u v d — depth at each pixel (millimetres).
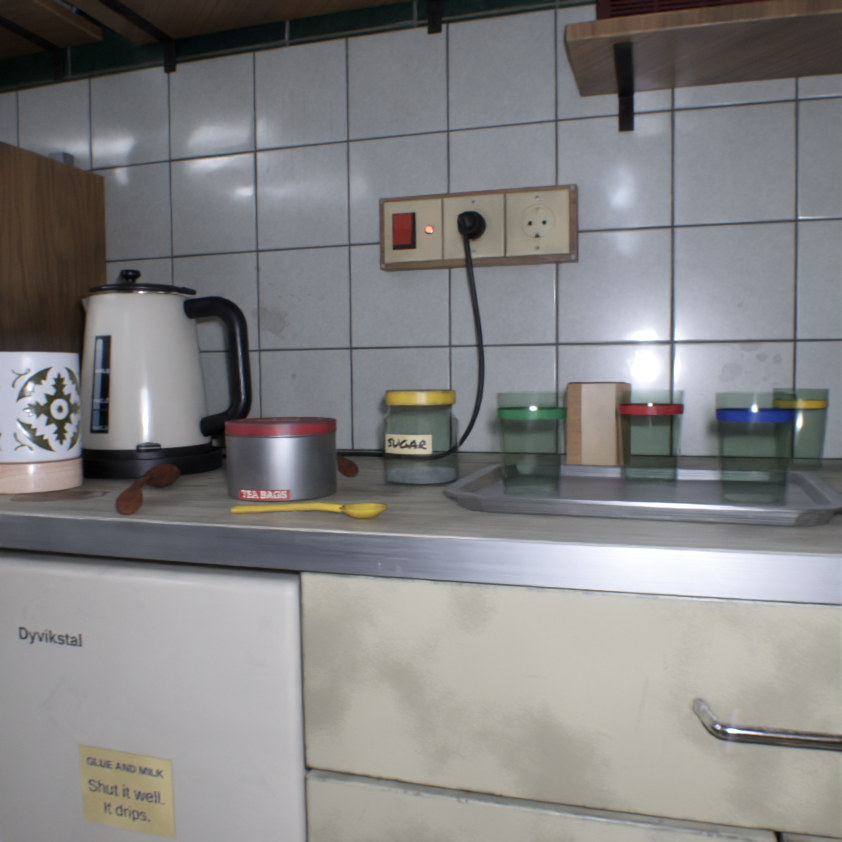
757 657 495
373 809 581
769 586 478
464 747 557
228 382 1191
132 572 665
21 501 702
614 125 1003
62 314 1144
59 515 633
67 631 685
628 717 522
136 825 679
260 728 635
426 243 1051
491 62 1042
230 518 613
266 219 1153
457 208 1034
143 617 660
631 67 894
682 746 513
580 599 525
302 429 689
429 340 1095
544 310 1047
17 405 739
